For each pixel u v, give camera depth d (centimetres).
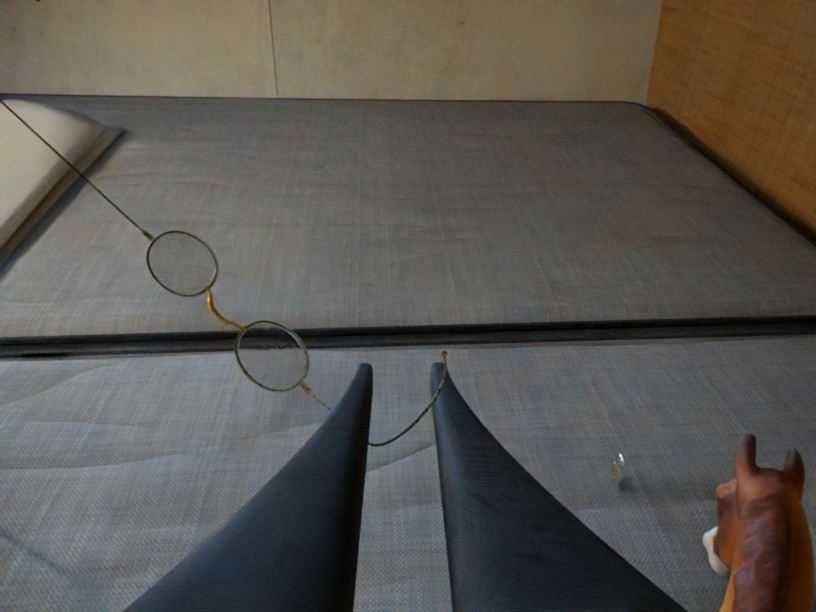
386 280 52.8
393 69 101.0
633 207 64.4
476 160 74.2
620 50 100.0
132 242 56.8
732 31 78.5
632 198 66.3
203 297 50.2
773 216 64.4
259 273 52.9
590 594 7.2
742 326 50.1
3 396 40.6
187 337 47.1
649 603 7.1
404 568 30.3
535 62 100.7
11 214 57.3
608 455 36.6
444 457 10.6
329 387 41.5
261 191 66.0
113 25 98.2
